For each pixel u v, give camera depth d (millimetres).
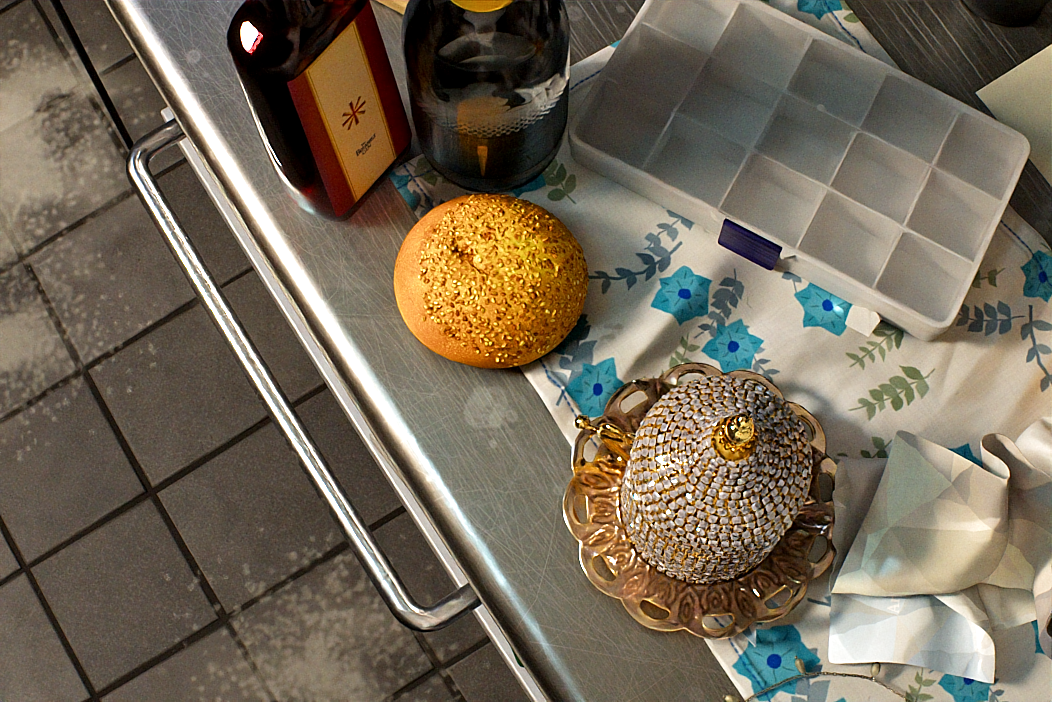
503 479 580
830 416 585
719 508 490
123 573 1492
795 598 547
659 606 549
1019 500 540
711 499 489
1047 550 539
